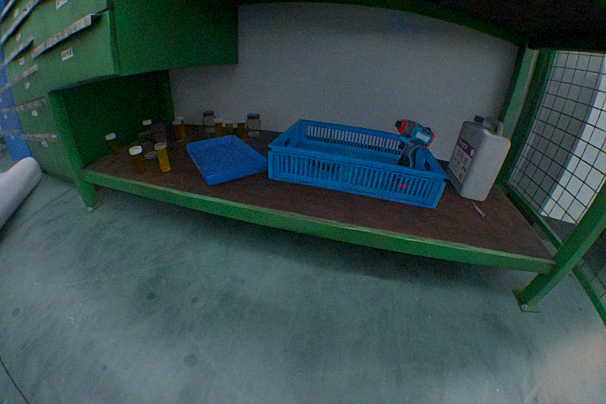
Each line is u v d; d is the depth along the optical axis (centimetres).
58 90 44.0
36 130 67.1
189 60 58.7
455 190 68.9
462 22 58.6
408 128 53.9
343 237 50.8
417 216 54.5
